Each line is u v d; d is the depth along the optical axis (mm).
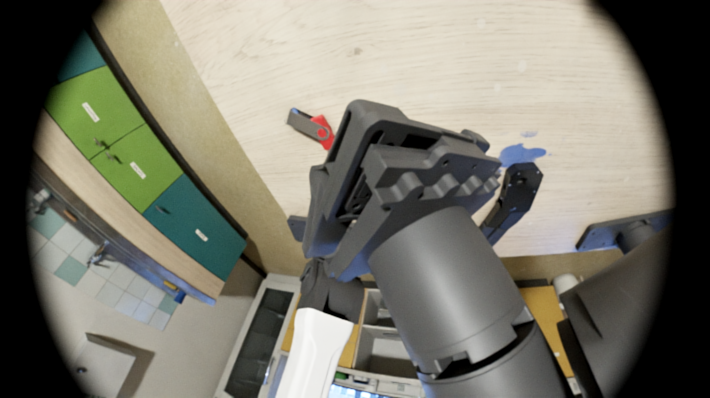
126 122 744
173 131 996
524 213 215
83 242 750
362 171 67
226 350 1703
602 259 1014
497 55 123
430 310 62
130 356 815
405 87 164
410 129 57
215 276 1303
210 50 159
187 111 876
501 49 118
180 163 1133
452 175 65
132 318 973
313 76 172
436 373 58
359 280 295
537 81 125
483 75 138
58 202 618
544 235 251
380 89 170
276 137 232
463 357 58
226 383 1440
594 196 179
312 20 134
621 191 159
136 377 873
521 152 176
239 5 126
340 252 95
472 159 63
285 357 1629
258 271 2325
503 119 159
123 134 737
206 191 1337
